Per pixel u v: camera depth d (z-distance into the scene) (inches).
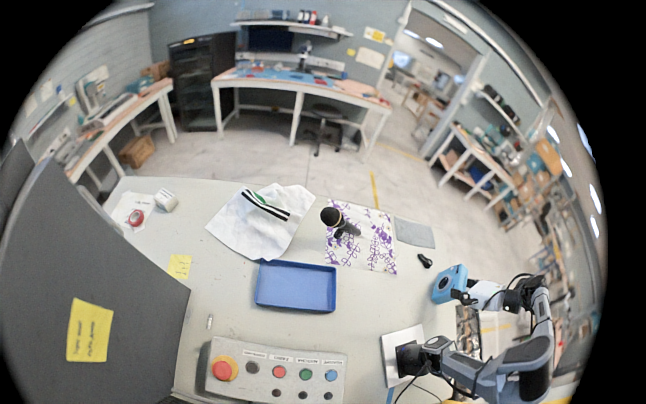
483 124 55.65
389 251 22.99
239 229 21.03
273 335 17.26
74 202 3.81
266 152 73.81
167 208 20.40
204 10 25.81
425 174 87.69
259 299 18.40
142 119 65.54
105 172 55.01
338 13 31.64
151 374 9.95
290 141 74.55
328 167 74.47
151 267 10.61
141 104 39.87
